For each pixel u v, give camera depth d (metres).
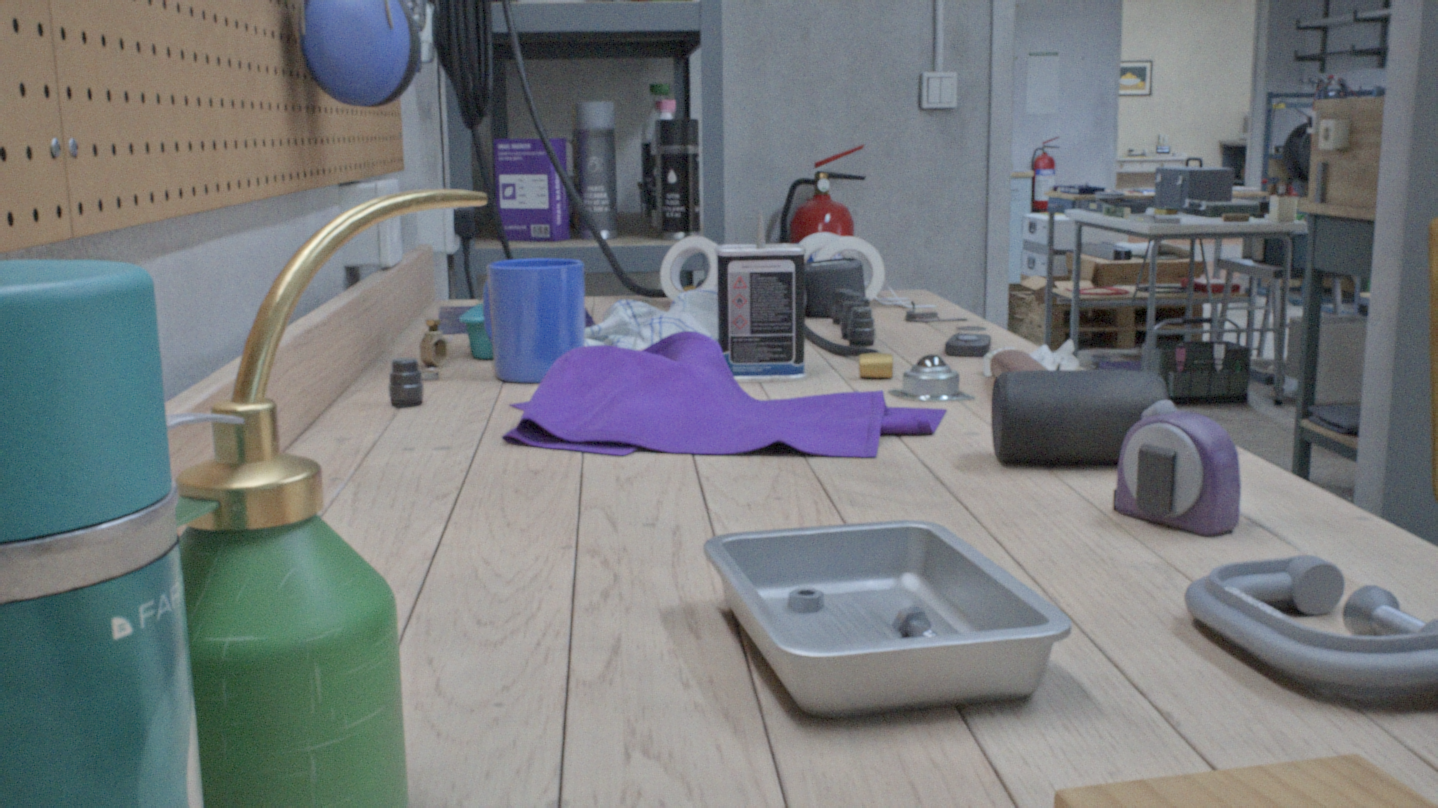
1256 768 0.368
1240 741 0.471
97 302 0.252
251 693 0.375
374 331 1.277
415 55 1.113
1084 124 9.473
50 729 0.254
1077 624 0.585
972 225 3.280
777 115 3.197
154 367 0.271
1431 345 2.405
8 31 0.560
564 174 1.817
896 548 0.625
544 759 0.465
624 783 0.447
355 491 0.815
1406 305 3.356
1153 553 0.677
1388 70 3.478
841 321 1.367
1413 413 3.351
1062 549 0.686
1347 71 8.967
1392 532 0.706
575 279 1.148
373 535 0.726
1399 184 3.443
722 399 0.967
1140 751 0.465
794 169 3.224
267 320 0.401
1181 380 5.497
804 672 0.484
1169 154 13.654
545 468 0.864
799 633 0.566
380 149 1.477
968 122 3.233
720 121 2.246
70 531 0.252
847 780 0.447
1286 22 9.443
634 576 0.653
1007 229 3.277
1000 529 0.721
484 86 2.087
